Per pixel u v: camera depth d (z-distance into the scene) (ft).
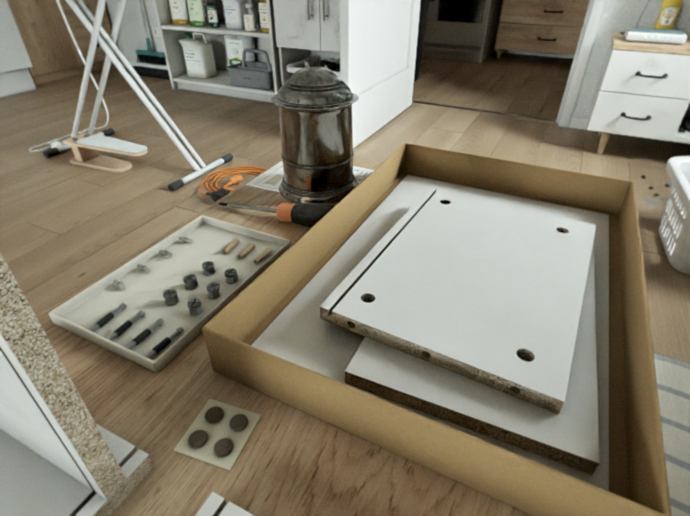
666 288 4.024
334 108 1.945
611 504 0.841
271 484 1.030
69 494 0.960
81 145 6.083
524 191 2.238
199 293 1.596
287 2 7.712
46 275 4.174
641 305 1.312
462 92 9.761
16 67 9.335
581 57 7.154
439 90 9.903
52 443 0.900
